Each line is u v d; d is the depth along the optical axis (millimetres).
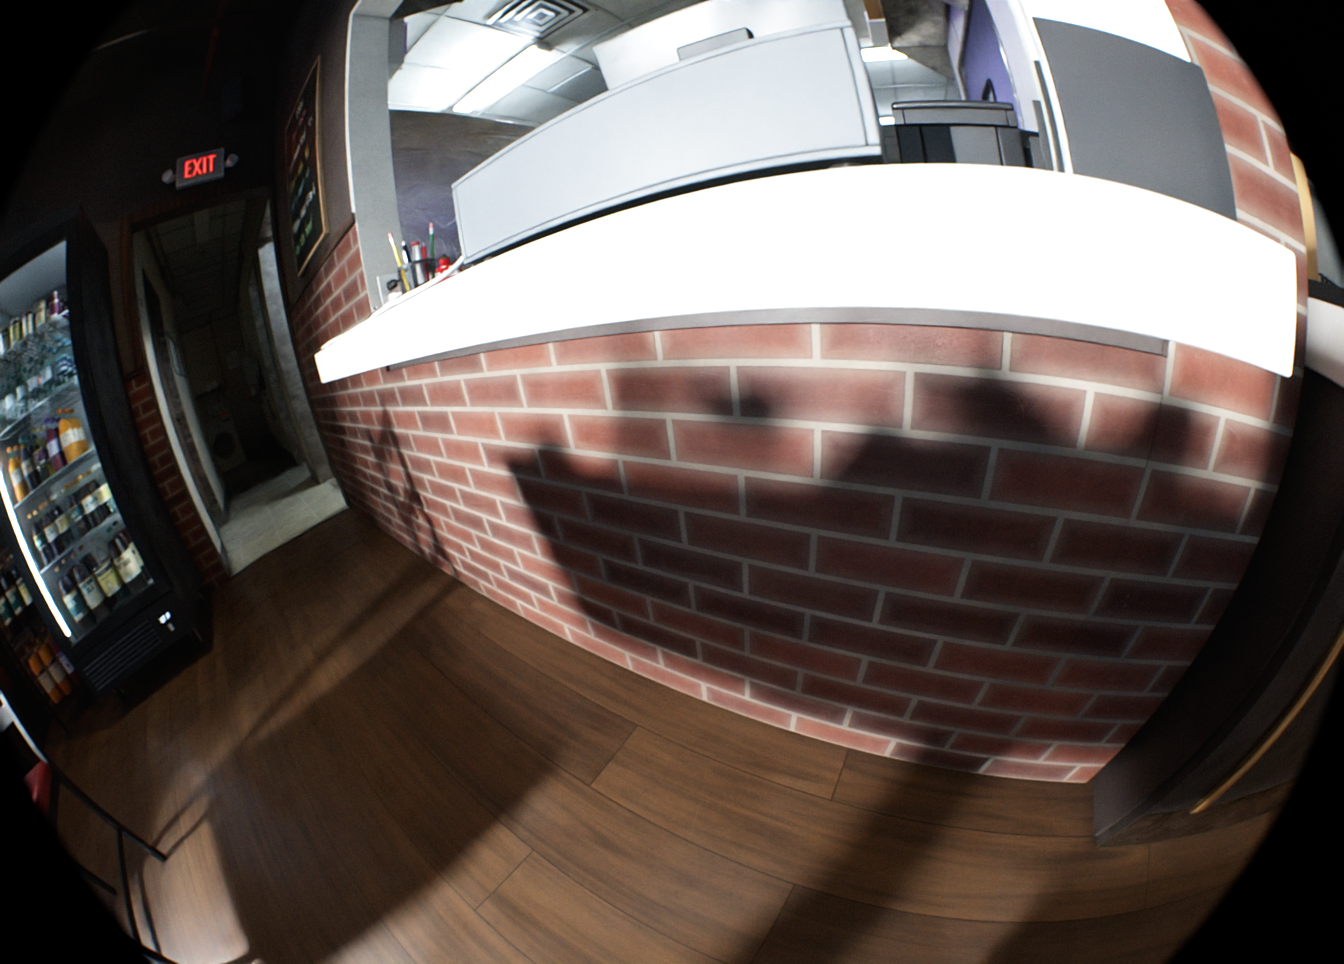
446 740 778
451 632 1139
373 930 310
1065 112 116
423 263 648
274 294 2159
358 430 1446
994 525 383
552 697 901
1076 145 124
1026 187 129
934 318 354
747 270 239
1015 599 393
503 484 903
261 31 624
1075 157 129
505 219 331
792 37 154
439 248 1170
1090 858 226
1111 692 321
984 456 366
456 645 1085
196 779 447
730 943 359
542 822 600
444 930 357
